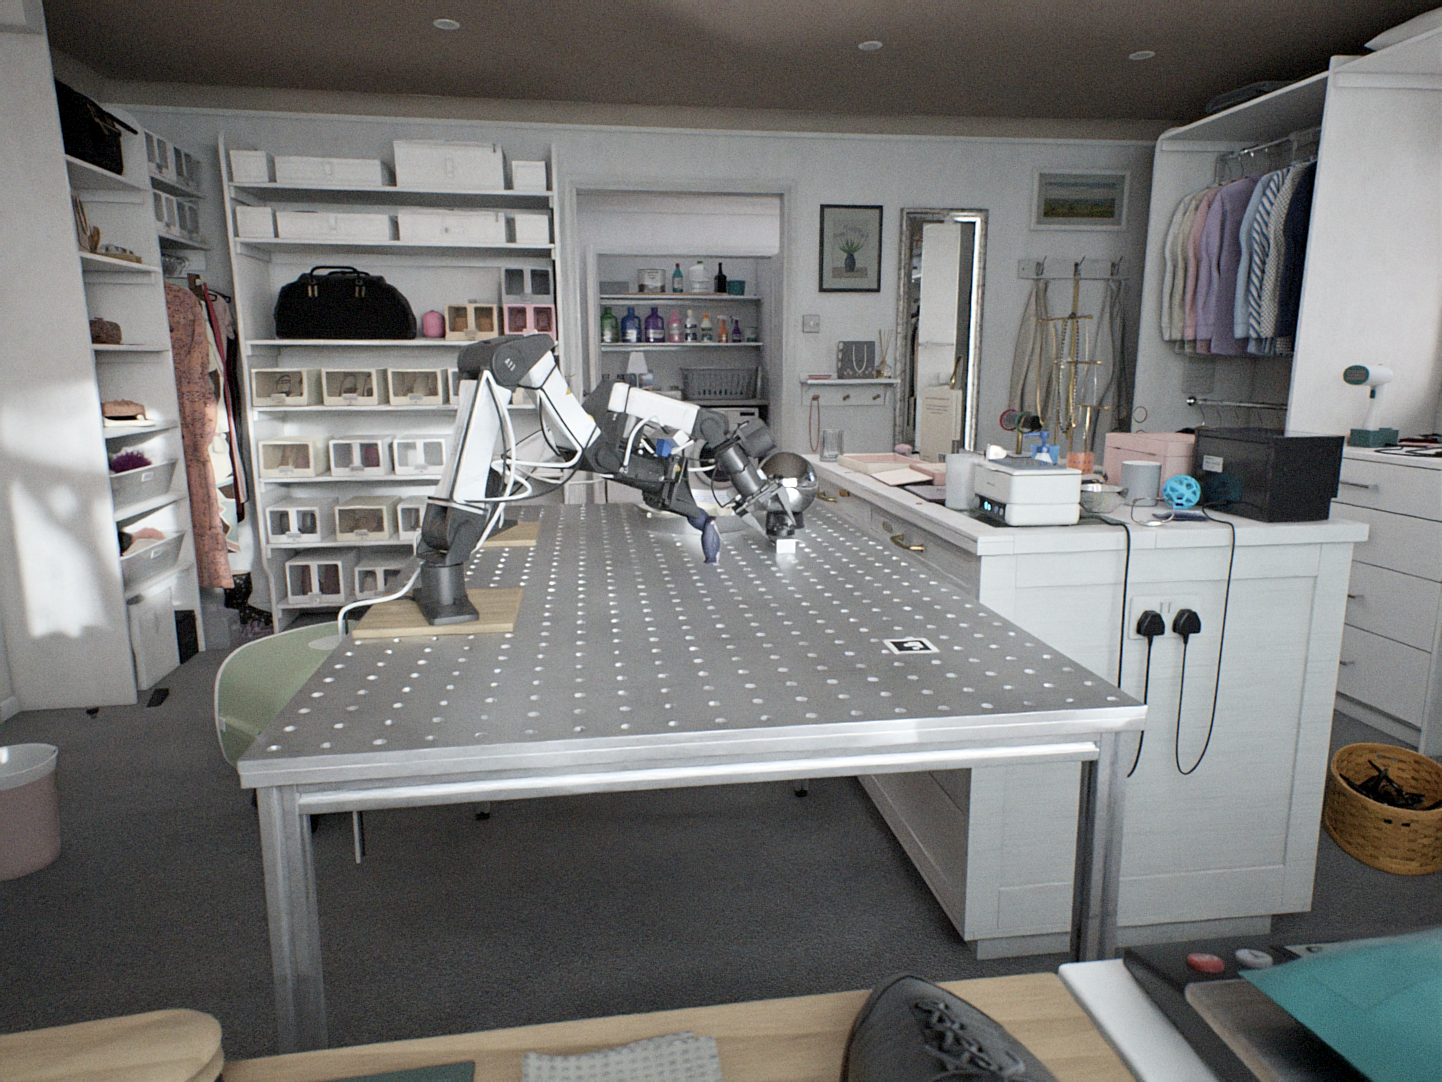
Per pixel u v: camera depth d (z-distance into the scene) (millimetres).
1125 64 3838
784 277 4710
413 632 1315
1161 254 4314
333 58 3729
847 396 4777
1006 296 4898
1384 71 3249
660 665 1189
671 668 1177
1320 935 550
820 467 2886
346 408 4119
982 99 4325
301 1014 983
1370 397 3329
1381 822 2322
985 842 1877
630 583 1619
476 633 1330
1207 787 1939
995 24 3357
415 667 1186
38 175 3109
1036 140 4759
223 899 2216
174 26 3397
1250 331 3746
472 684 1123
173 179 3987
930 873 2090
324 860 2379
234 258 3945
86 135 3296
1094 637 1838
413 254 4387
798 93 4201
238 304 3979
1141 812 1927
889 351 4859
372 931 2086
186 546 3981
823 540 1992
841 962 1970
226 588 4381
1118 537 1781
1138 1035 496
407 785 956
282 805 948
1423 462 2943
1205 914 1986
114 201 3693
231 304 4360
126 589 3509
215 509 4034
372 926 2104
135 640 3566
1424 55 3086
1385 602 3099
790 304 4724
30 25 2972
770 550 1891
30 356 3201
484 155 4028
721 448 1905
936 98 4300
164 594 3775
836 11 3216
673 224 6986
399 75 3943
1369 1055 393
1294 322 3556
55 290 3176
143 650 3586
